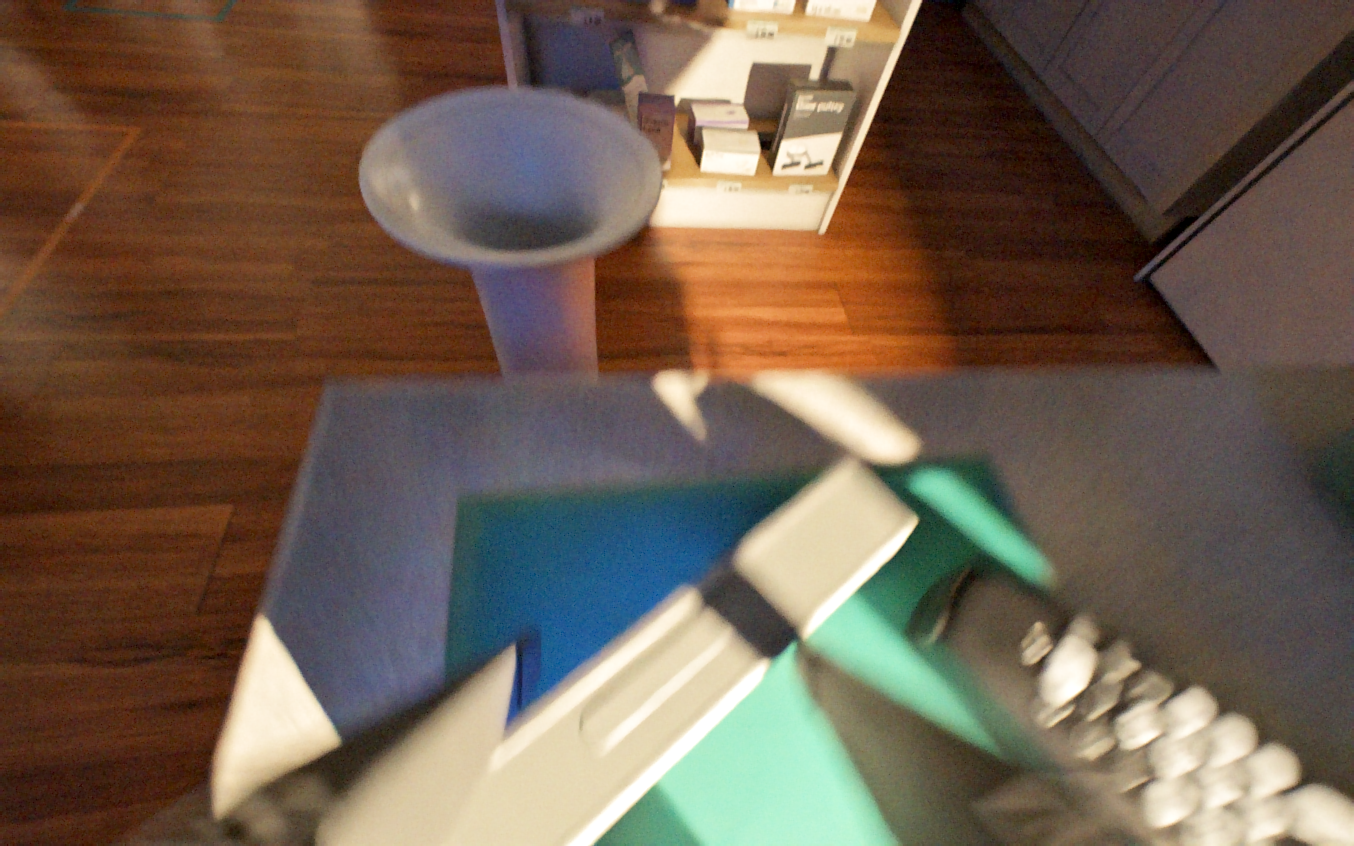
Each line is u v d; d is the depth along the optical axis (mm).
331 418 220
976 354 1309
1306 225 1152
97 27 1653
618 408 237
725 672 127
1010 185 1727
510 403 232
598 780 113
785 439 238
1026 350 1335
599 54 1308
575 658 181
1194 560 227
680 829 159
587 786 112
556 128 669
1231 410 276
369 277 1234
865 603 201
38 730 738
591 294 728
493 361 1146
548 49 1288
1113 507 237
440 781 84
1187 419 269
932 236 1541
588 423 231
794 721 178
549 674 177
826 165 1345
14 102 1426
